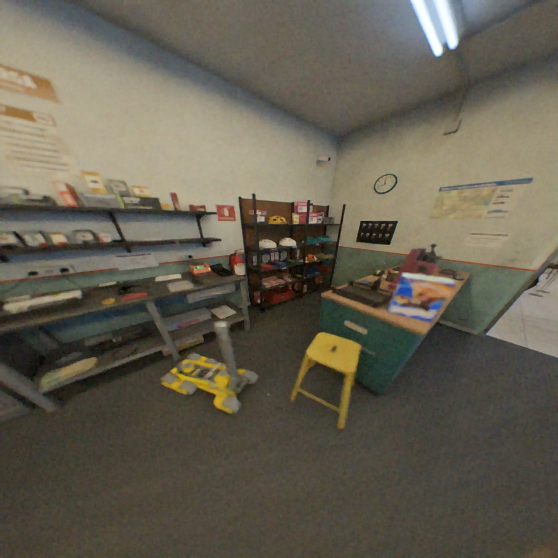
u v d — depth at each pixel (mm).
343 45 1135
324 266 3134
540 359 1631
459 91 1516
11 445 981
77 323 1486
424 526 730
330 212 2868
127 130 1218
